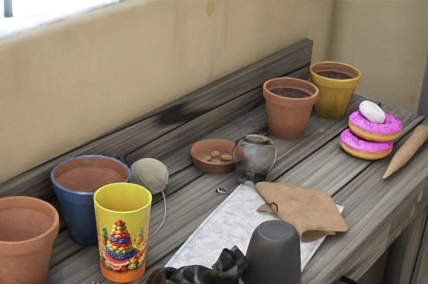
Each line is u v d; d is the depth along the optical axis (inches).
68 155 47.67
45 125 45.78
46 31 43.39
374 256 54.88
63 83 45.90
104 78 48.93
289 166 56.47
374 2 70.76
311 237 47.80
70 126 47.71
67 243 45.96
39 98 44.60
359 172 56.46
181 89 56.56
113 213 40.46
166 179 51.07
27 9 45.88
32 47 42.76
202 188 52.86
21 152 44.80
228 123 62.30
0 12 45.14
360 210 51.55
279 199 49.78
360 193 53.58
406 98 72.39
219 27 58.02
